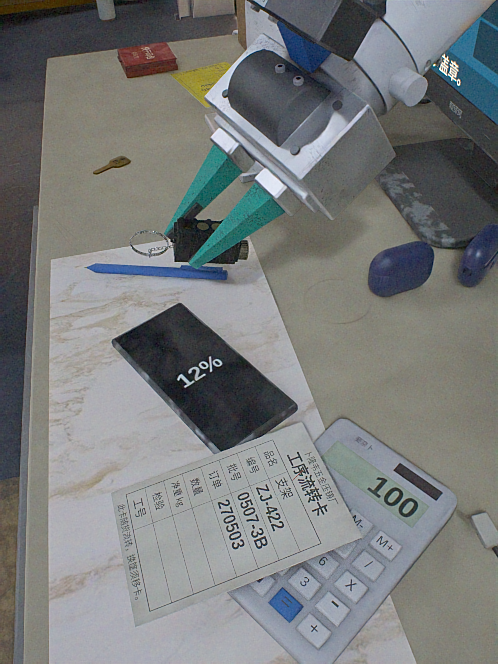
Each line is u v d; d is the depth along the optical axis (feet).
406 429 1.478
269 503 1.280
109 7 11.275
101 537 1.300
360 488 1.294
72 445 1.476
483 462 1.401
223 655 1.119
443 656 1.105
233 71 1.309
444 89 2.027
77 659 1.122
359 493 1.288
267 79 1.163
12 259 6.102
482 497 1.337
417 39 1.161
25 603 1.209
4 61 10.168
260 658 1.113
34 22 11.640
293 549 1.191
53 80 3.152
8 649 2.025
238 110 1.247
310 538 1.203
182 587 1.172
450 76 1.968
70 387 1.611
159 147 2.561
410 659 1.099
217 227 1.352
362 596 1.140
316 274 1.915
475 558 1.237
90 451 1.462
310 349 1.683
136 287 1.896
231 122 1.273
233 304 1.821
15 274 5.924
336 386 1.585
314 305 1.812
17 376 4.953
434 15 1.147
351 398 1.554
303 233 2.075
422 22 1.147
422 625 1.147
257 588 1.159
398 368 1.620
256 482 1.326
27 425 1.654
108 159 2.505
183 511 1.302
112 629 1.160
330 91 1.162
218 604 1.188
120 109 2.852
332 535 1.199
